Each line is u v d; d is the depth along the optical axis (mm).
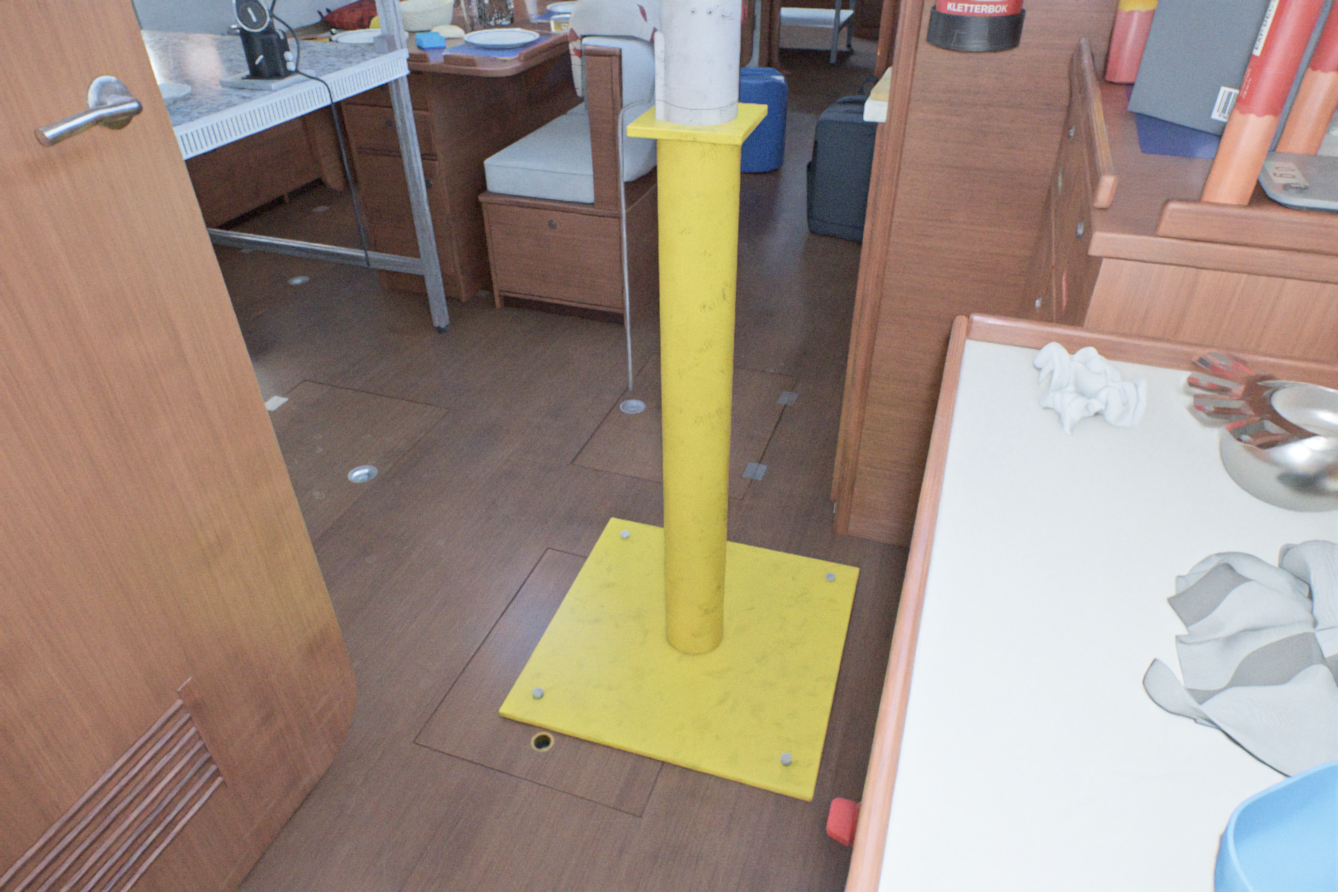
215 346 990
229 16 3622
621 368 2387
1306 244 617
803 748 1376
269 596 1154
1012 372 666
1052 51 1211
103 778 950
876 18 6092
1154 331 686
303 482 1981
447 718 1446
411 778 1354
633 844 1261
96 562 897
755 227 3228
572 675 1501
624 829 1280
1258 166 648
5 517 798
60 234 797
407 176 2301
